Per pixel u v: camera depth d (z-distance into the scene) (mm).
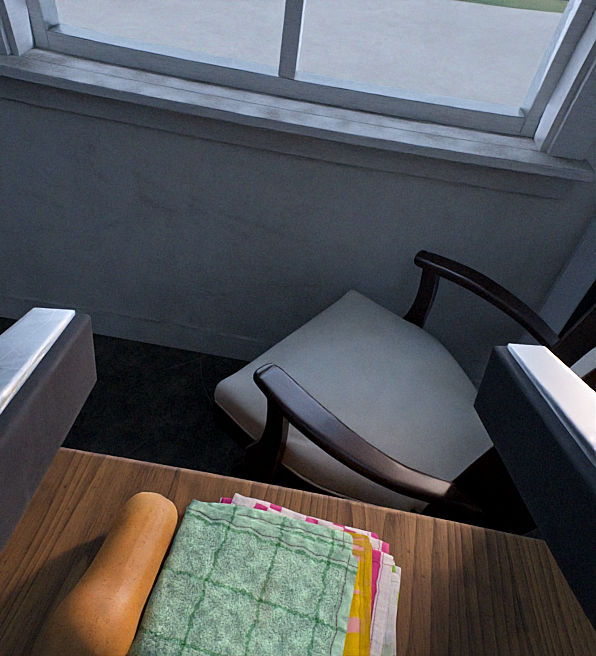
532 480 59
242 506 469
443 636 435
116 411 1662
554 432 56
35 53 1333
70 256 1694
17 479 51
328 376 1160
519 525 776
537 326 1172
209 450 1597
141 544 411
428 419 1116
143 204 1529
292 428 1083
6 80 1334
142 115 1340
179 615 399
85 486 490
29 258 1723
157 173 1457
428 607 449
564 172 1231
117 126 1385
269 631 394
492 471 769
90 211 1570
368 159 1333
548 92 1278
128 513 429
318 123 1255
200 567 425
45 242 1671
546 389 61
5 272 1778
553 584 479
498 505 793
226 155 1394
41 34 1349
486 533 506
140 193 1506
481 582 471
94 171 1481
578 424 56
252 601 407
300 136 1318
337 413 1096
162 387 1754
